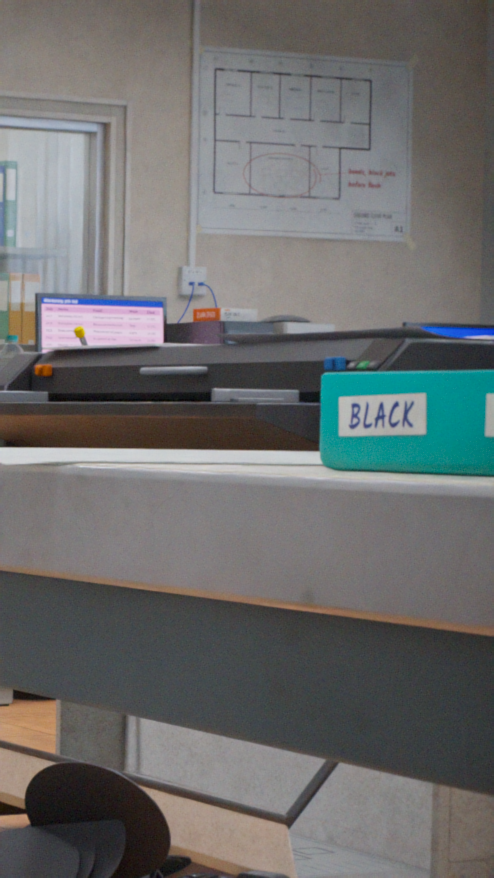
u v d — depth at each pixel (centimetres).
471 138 878.6
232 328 779.3
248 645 79.7
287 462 81.9
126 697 86.8
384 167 863.4
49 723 700.3
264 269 845.9
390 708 73.0
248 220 841.6
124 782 236.0
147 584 75.9
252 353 436.8
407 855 436.7
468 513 61.8
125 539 77.0
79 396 491.4
